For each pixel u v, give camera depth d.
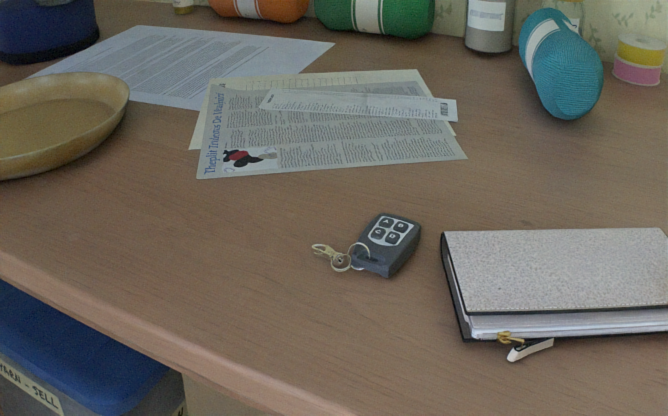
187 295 0.421
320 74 0.810
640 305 0.368
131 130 0.667
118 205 0.527
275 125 0.665
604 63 0.861
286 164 0.587
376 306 0.409
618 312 0.375
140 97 0.754
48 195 0.545
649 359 0.359
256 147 0.619
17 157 0.544
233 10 1.066
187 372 0.515
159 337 0.392
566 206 0.516
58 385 1.019
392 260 0.432
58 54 0.913
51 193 0.548
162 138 0.646
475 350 0.372
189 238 0.482
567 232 0.441
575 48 0.632
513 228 0.488
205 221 0.503
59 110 0.708
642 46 0.772
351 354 0.371
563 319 0.372
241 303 0.413
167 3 1.222
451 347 0.375
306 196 0.535
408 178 0.561
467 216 0.504
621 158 0.595
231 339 0.383
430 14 0.922
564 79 0.631
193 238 0.481
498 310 0.369
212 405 1.050
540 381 0.348
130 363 1.049
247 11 1.050
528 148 0.614
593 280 0.392
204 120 0.684
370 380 0.353
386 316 0.400
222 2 1.061
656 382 0.342
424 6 0.909
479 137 0.637
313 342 0.381
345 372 0.359
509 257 0.416
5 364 1.167
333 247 0.469
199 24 1.060
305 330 0.390
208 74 0.822
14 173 0.559
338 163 0.587
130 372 1.027
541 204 0.519
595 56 0.634
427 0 0.910
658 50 0.767
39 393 1.132
